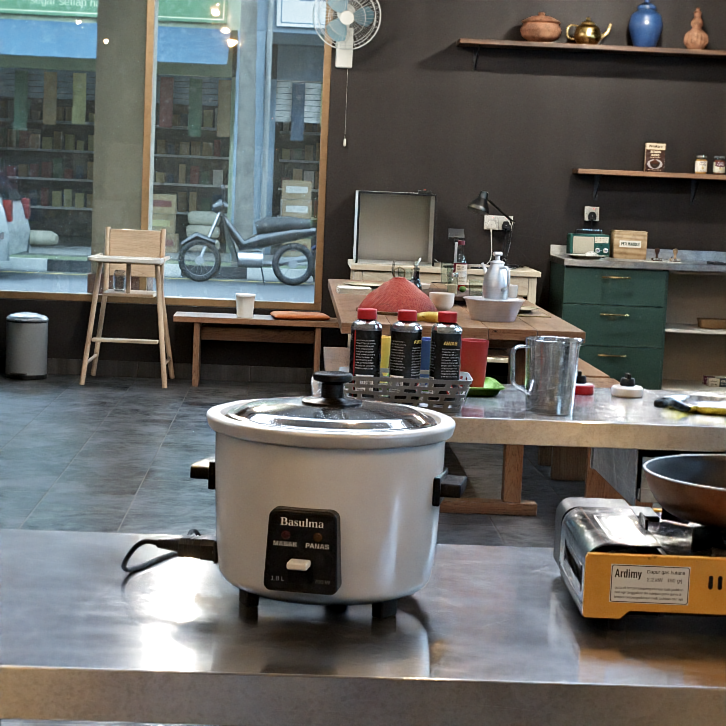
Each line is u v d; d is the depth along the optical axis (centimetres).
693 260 1034.1
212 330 1008.1
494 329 615.3
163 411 891.1
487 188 1026.5
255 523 178.5
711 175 1008.9
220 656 166.1
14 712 160.4
